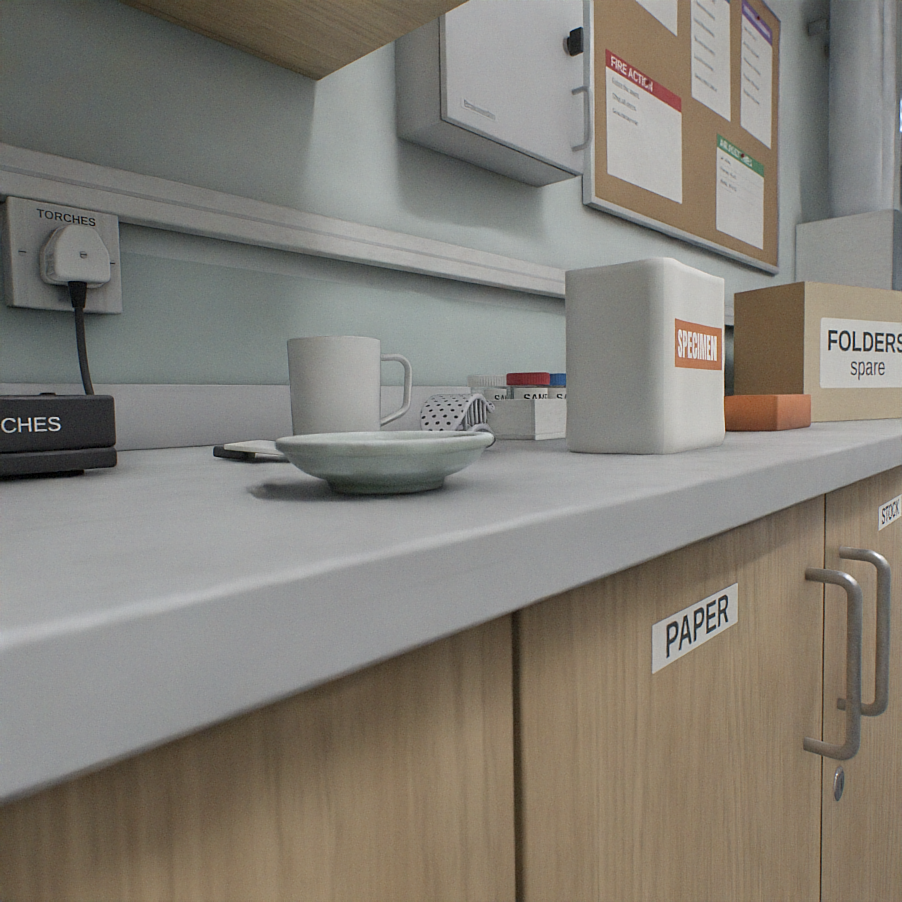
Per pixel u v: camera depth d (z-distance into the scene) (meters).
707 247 1.559
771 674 0.472
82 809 0.150
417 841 0.226
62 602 0.138
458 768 0.240
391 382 0.886
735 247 1.671
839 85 1.986
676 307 0.479
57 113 0.596
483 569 0.212
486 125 0.875
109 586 0.149
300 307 0.782
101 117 0.622
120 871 0.156
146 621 0.137
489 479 0.343
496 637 0.253
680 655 0.365
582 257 1.205
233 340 0.723
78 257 0.555
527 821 0.269
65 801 0.147
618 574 0.316
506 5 0.898
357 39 0.702
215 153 0.703
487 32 0.872
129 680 0.135
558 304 1.155
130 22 0.639
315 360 0.569
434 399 0.478
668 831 0.360
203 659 0.146
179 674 0.142
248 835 0.180
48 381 0.596
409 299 0.906
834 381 1.035
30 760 0.122
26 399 0.372
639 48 1.305
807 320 0.999
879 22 1.944
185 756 0.167
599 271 0.494
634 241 1.338
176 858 0.166
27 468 0.373
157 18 0.657
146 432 0.647
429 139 0.891
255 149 0.736
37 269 0.561
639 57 1.305
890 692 0.760
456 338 0.974
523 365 1.089
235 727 0.176
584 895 0.301
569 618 0.287
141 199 0.623
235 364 0.725
